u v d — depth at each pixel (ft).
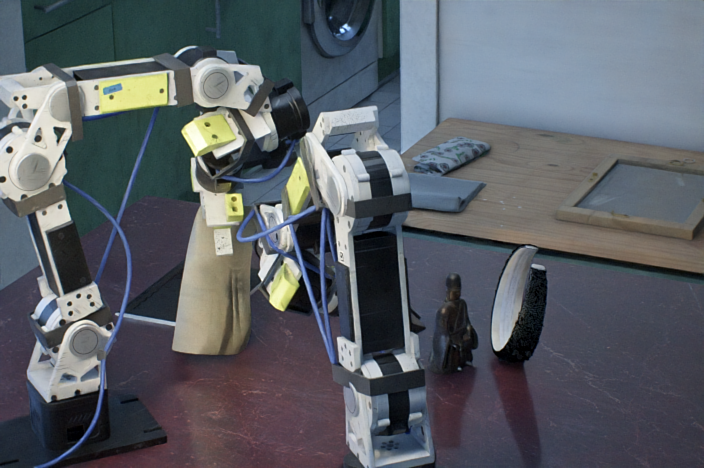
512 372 7.914
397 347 6.680
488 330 8.308
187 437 7.427
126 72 6.994
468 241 9.672
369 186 6.426
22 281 8.908
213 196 7.546
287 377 7.911
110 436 7.371
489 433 7.412
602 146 10.638
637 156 10.473
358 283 6.586
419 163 10.303
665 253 9.163
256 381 7.881
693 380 7.802
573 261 9.432
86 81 6.849
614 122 10.767
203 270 7.918
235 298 8.056
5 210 13.168
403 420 6.642
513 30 10.847
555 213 9.596
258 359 8.078
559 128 10.936
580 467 7.138
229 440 7.398
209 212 7.515
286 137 7.472
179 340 7.972
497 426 7.465
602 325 8.331
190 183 16.181
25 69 13.138
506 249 9.579
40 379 7.297
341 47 18.466
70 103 6.797
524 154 10.534
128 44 14.900
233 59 7.339
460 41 11.022
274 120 7.289
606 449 7.265
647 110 10.650
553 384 7.800
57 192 6.926
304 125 7.360
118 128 14.951
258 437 7.418
